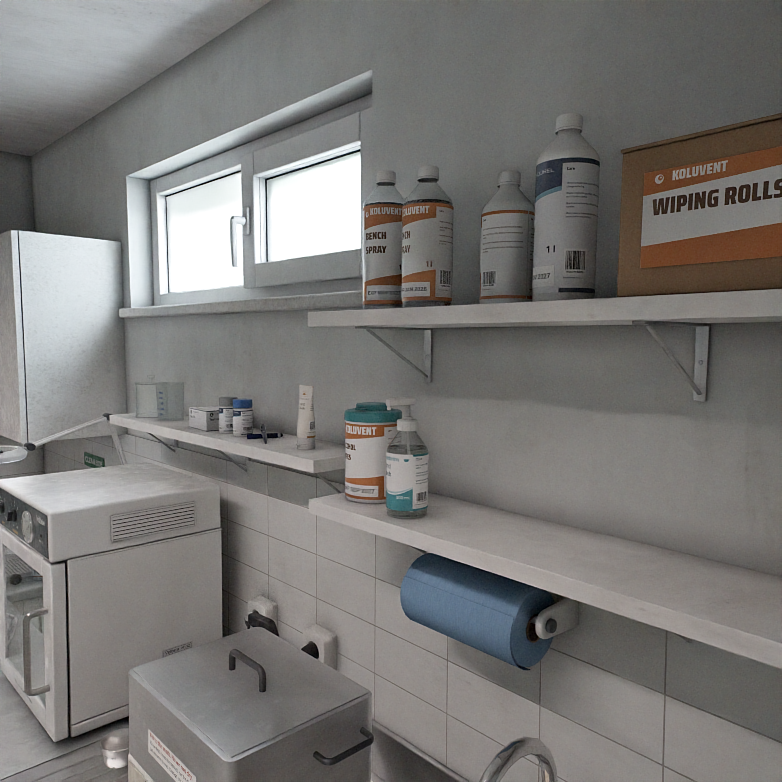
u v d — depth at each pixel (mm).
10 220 2848
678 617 715
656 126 909
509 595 988
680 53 882
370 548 1382
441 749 1263
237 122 1678
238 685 1143
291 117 1593
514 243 982
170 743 1078
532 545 936
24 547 1573
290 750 1011
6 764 1434
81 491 1614
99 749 1479
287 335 1572
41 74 1997
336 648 1483
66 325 2151
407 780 1319
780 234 634
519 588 997
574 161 850
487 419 1146
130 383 2264
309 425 1362
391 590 1342
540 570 840
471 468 1179
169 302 2184
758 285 652
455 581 1056
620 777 995
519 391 1094
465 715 1213
